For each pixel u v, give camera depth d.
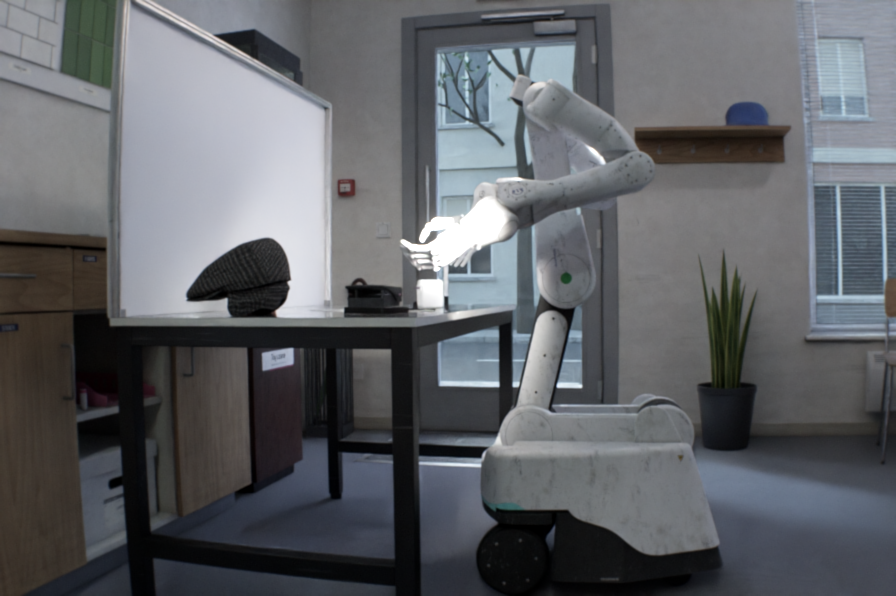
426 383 4.523
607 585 2.077
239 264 1.787
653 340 4.240
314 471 3.505
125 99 1.794
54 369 1.862
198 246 2.144
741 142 4.098
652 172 1.932
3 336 1.684
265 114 2.540
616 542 1.951
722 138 4.121
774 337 4.093
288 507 2.902
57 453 1.861
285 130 2.694
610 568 1.940
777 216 4.078
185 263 2.078
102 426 2.484
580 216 2.122
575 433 2.131
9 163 2.275
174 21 1.952
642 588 2.041
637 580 1.936
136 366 1.767
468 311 2.090
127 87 1.799
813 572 2.056
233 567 1.702
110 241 1.748
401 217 4.540
